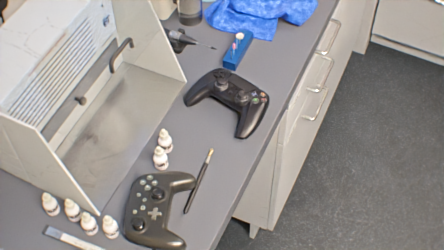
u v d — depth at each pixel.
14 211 0.981
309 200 2.030
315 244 1.923
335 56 1.867
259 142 1.078
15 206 0.988
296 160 1.804
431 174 2.094
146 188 0.973
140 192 0.971
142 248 0.943
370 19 2.316
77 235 0.955
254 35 1.249
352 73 2.407
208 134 1.090
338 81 2.216
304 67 1.217
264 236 1.943
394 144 2.180
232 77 1.124
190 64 1.201
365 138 2.198
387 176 2.090
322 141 2.189
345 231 1.952
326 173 2.100
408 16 2.263
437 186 2.060
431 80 2.388
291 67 1.196
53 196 1.002
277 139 1.464
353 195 2.041
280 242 1.929
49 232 0.952
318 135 2.207
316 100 1.774
